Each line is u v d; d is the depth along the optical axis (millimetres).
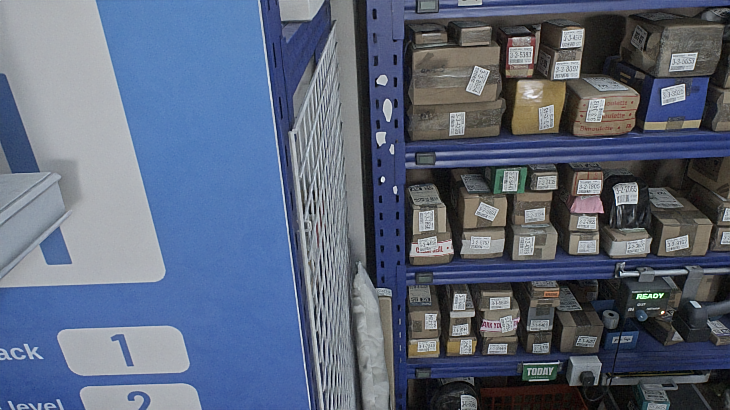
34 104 466
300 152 576
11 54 446
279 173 497
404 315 1497
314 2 753
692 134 1255
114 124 475
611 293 1771
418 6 1107
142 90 460
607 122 1242
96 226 523
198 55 447
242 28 437
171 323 579
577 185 1325
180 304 567
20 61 449
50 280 553
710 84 1279
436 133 1284
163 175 498
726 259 1413
